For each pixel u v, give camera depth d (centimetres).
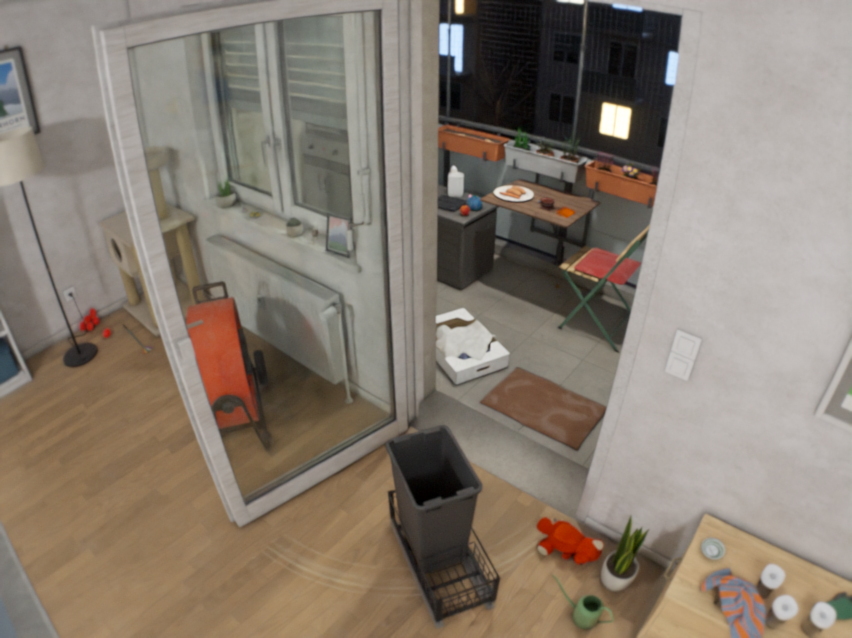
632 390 197.6
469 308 394.9
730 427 176.4
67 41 284.2
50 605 194.3
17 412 293.3
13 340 299.9
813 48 111.0
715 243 153.9
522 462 278.2
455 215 390.8
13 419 287.9
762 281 148.8
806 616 153.2
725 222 149.0
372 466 276.1
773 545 182.6
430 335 296.8
